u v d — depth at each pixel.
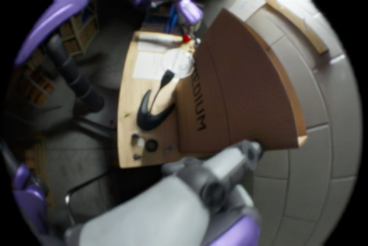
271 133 0.099
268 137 0.103
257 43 0.093
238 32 0.118
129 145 0.382
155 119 0.418
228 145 0.175
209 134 0.233
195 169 0.058
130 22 1.529
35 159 0.408
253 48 0.103
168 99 0.482
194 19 0.355
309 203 0.124
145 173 0.996
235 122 0.160
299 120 0.175
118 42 1.337
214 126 0.216
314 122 0.165
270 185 0.337
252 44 0.102
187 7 0.294
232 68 0.154
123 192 0.865
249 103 0.131
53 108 0.757
